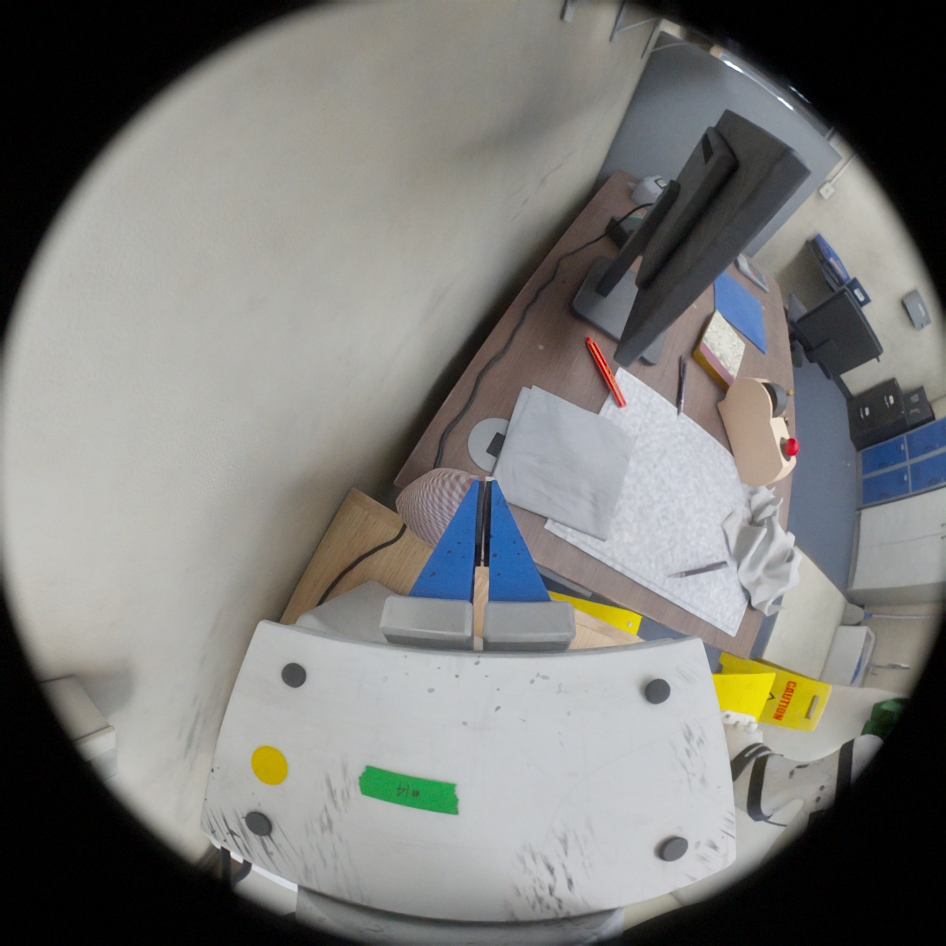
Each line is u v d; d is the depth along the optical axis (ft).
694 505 1.440
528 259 2.176
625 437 1.466
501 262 1.625
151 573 0.406
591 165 2.006
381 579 1.325
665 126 1.585
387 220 0.605
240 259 0.342
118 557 0.309
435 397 2.018
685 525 1.410
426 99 0.371
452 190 0.736
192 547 0.528
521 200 1.254
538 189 1.345
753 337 1.850
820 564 4.159
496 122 0.613
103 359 0.198
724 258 0.537
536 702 0.180
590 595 3.508
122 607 0.322
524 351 1.539
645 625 3.600
